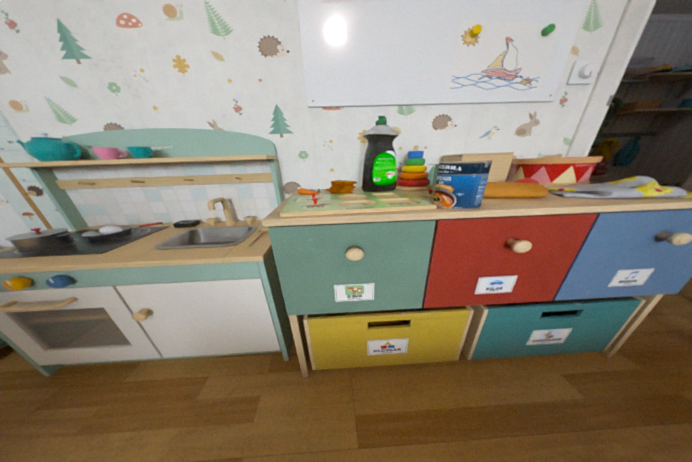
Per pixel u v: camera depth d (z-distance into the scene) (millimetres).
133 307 553
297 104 678
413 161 654
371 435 490
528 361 654
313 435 494
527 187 475
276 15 582
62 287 487
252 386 608
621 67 667
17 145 689
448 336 577
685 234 404
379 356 601
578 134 750
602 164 2521
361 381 611
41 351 608
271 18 584
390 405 549
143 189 743
